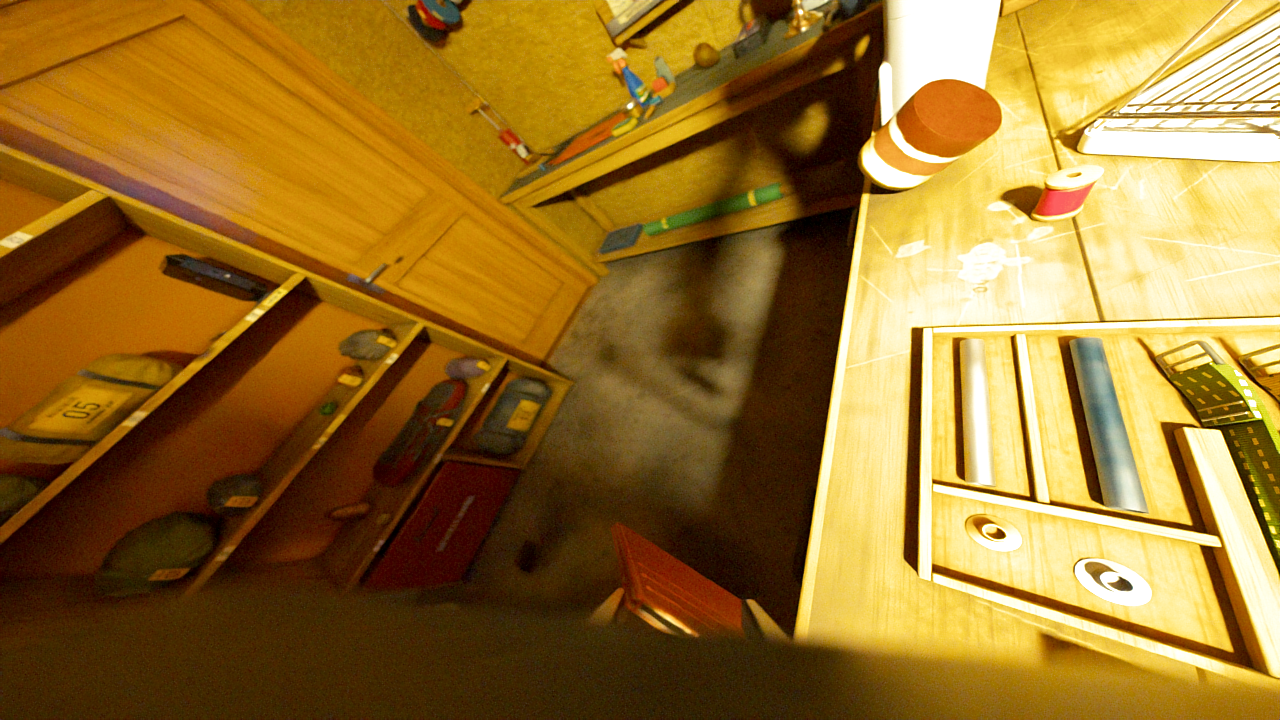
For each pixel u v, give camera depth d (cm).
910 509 21.7
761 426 119.3
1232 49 27.0
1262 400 17.0
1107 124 28.7
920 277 30.6
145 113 105.1
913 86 37.5
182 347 106.8
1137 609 15.4
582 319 225.7
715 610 12.8
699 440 128.4
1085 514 17.2
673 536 112.3
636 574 11.6
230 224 117.5
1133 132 27.1
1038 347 22.9
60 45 93.3
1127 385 19.7
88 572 95.7
